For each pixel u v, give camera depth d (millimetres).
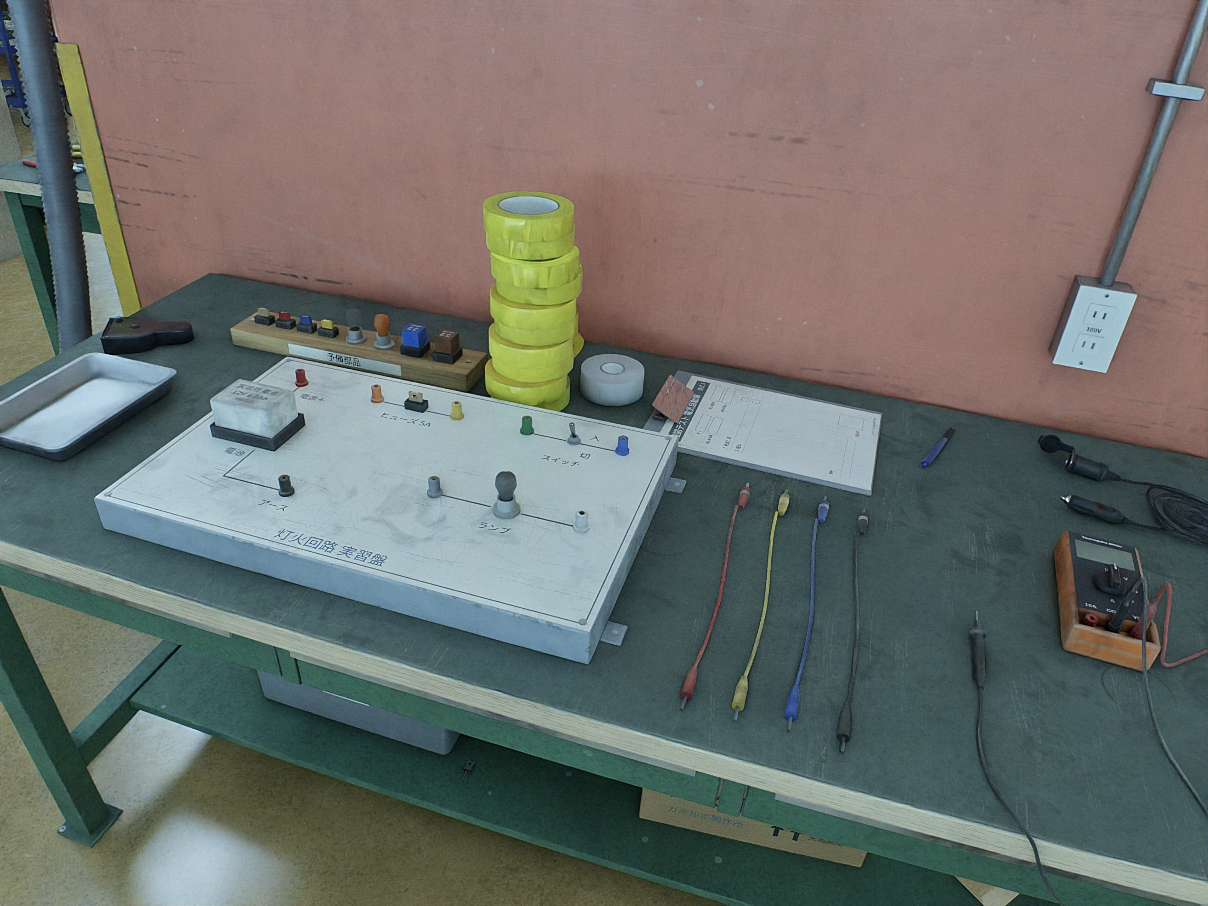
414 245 1462
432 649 845
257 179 1485
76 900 1373
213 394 1234
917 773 750
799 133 1183
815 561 990
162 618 1010
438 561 889
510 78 1262
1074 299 1150
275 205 1503
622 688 817
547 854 1505
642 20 1166
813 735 781
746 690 811
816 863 1314
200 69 1405
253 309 1483
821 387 1349
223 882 1421
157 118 1480
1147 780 751
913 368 1312
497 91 1278
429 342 1316
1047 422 1291
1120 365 1213
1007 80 1071
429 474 1018
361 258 1507
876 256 1240
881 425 1259
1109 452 1230
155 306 1475
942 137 1130
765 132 1196
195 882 1417
